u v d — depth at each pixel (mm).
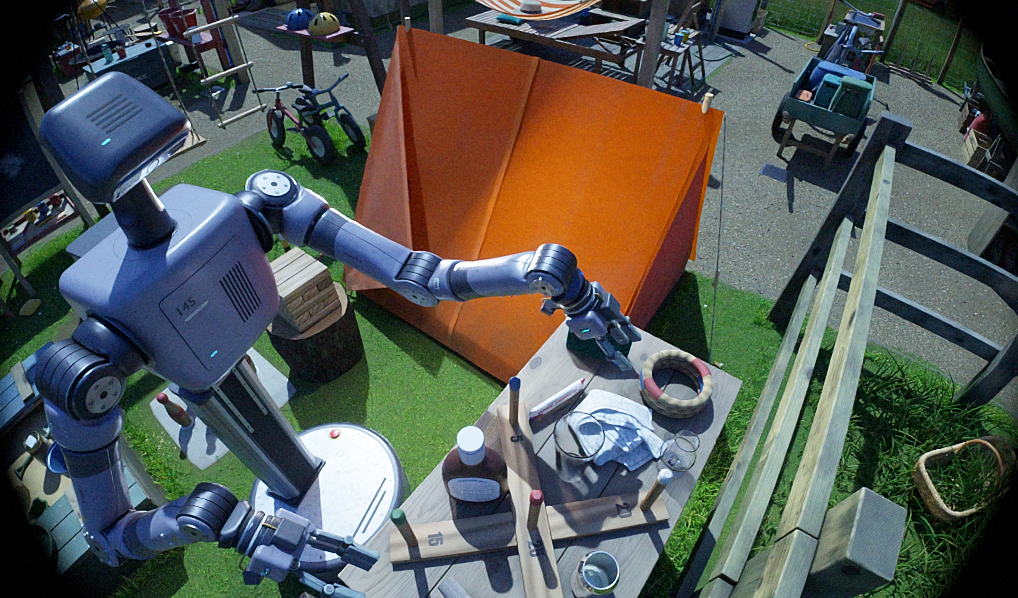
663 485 728
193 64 4931
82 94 488
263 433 1219
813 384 2091
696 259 2713
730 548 950
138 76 4281
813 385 2040
